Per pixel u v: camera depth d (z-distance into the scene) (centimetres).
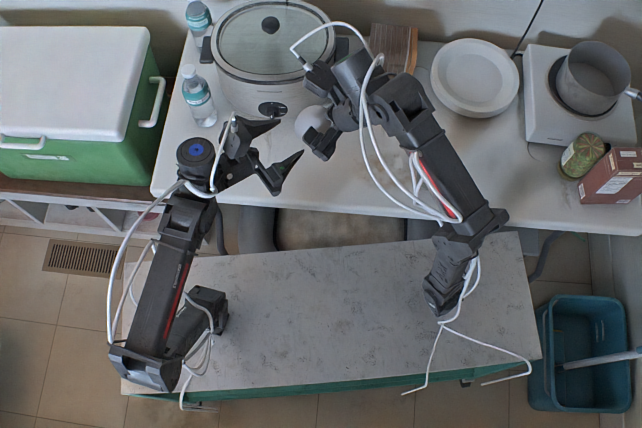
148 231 196.8
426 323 118.4
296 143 132.5
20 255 200.2
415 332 117.7
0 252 200.7
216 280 122.9
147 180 156.2
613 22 132.4
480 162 129.8
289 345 117.2
